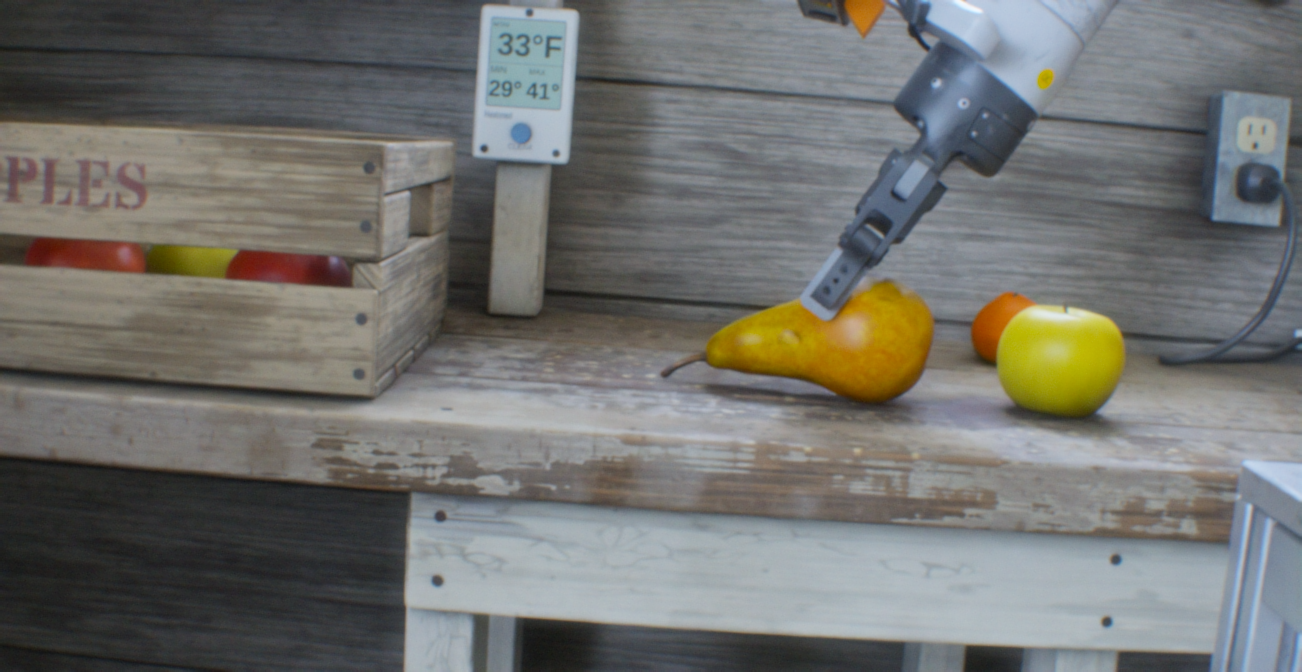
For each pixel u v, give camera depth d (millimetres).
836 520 726
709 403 820
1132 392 970
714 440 723
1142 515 726
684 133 1187
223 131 992
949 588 757
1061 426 825
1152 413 891
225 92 1181
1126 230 1197
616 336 1056
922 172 779
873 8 833
